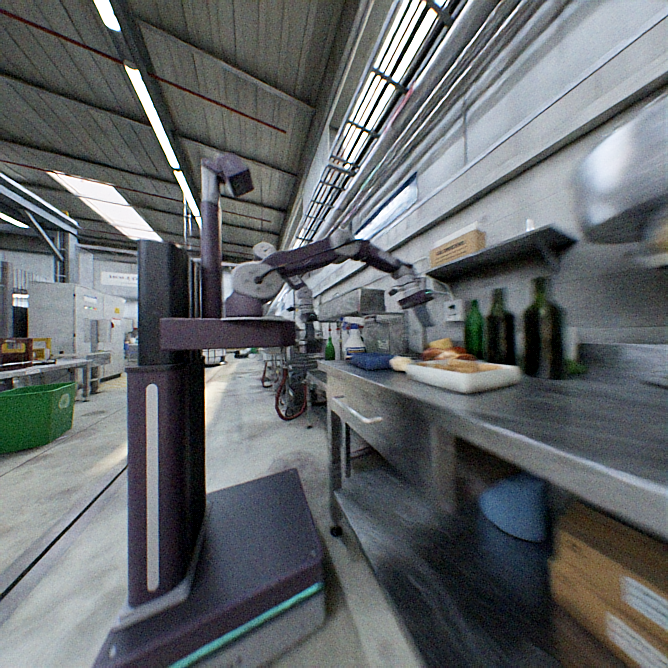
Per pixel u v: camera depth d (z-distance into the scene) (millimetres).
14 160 3917
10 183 2537
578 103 624
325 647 479
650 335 516
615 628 353
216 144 3625
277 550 523
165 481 428
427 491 308
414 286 655
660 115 283
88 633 506
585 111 579
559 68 661
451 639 377
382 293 1116
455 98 899
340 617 529
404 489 743
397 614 415
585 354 596
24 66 2570
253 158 3940
